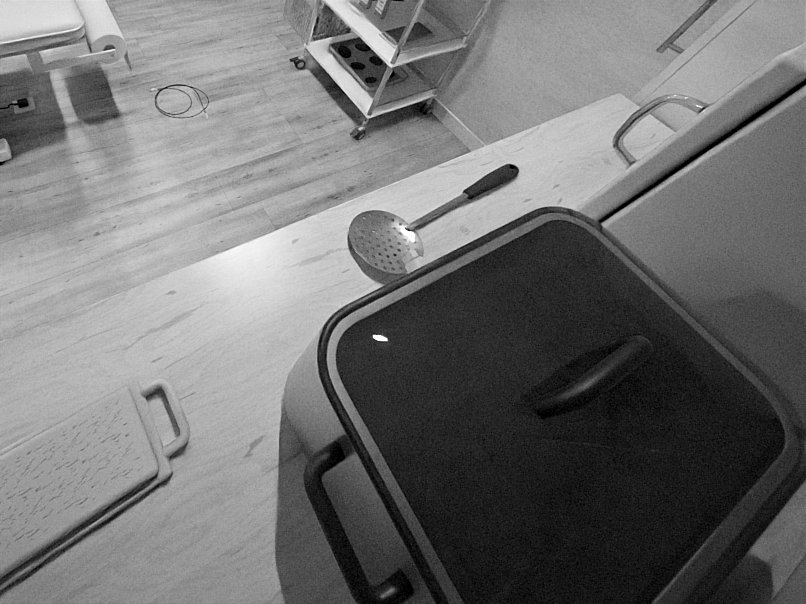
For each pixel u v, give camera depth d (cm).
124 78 202.1
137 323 50.3
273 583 37.5
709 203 45.4
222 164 174.9
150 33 226.2
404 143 192.3
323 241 59.6
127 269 142.8
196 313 51.7
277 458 43.3
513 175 69.1
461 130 194.4
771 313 43.5
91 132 179.1
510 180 70.1
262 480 42.0
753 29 70.3
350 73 198.1
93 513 37.8
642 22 125.5
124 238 149.9
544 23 150.1
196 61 215.1
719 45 74.4
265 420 45.3
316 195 169.5
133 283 140.0
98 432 41.4
